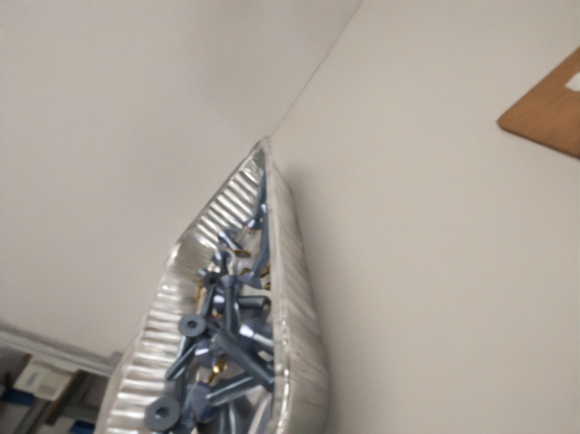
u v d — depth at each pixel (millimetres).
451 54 228
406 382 123
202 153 528
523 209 124
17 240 464
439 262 141
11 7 403
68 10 424
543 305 101
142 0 450
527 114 142
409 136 214
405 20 341
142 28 458
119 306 538
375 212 198
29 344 484
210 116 519
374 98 294
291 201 298
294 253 216
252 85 532
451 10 266
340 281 189
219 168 544
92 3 431
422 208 168
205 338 261
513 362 99
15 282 475
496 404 97
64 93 443
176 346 317
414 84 248
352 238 203
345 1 555
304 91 545
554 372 91
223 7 489
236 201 380
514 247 119
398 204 185
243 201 380
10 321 485
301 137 412
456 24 247
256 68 528
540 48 163
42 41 422
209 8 483
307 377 136
